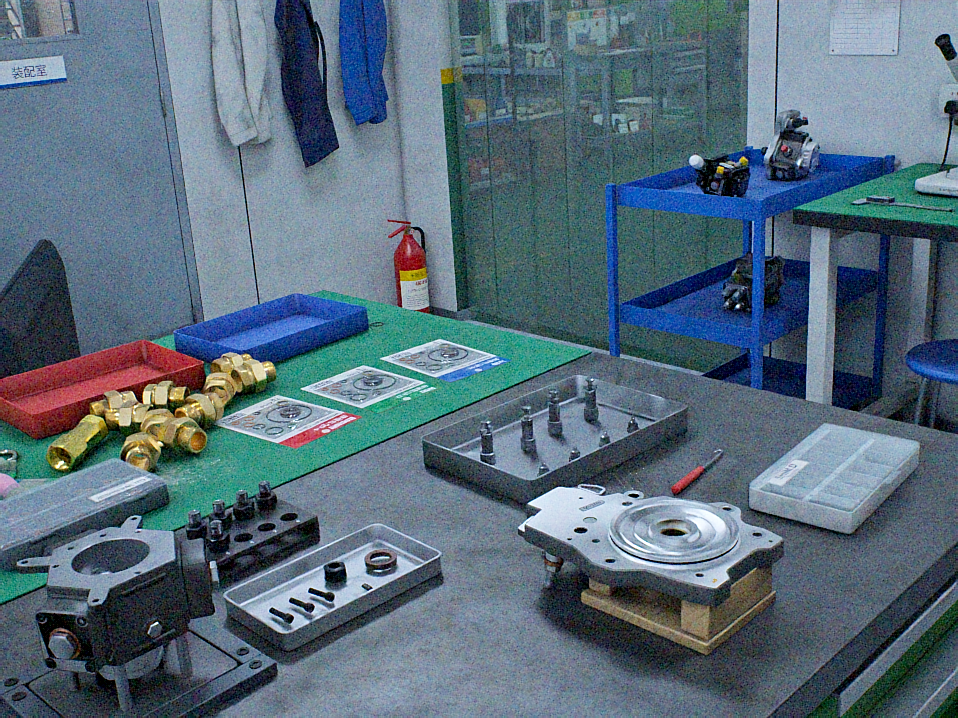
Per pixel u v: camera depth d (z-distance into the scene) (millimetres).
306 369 1839
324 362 1867
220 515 1254
